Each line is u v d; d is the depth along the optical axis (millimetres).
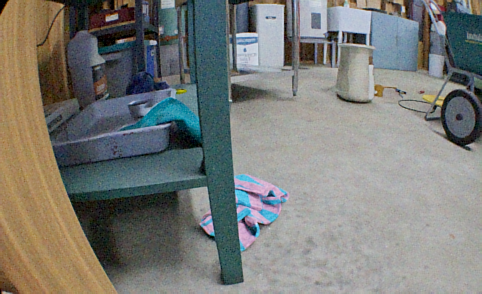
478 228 459
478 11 4384
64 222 153
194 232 532
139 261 441
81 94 683
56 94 1038
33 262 97
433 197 605
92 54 654
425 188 649
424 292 344
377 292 368
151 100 610
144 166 341
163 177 313
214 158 308
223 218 346
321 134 1041
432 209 558
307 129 1097
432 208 562
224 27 252
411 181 689
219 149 306
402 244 466
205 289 395
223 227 352
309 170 774
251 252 480
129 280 394
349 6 3568
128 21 1114
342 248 478
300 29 3032
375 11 3312
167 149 392
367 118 1244
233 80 1386
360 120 1211
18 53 97
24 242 94
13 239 84
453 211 537
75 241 164
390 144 943
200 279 415
